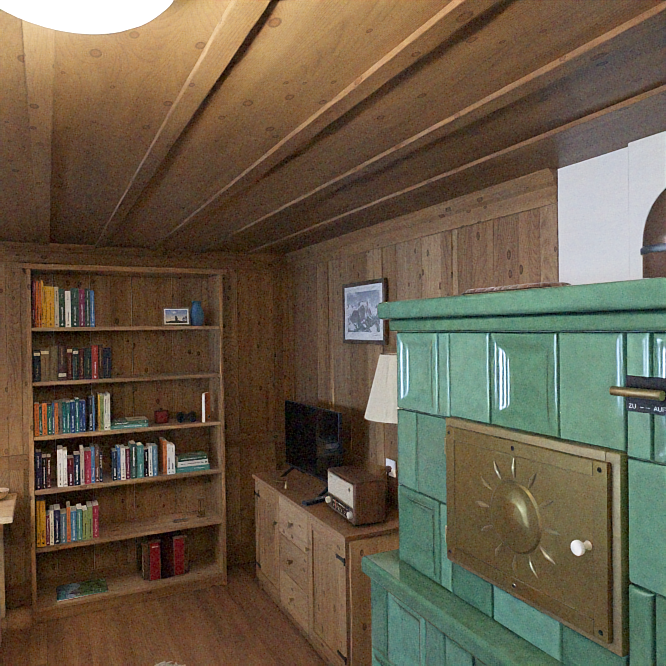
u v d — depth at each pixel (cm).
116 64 123.4
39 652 313.7
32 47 112.2
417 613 144.6
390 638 160.3
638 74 131.9
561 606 110.6
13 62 121.8
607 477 101.3
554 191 210.9
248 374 432.4
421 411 155.8
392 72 125.4
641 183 176.9
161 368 404.8
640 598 98.5
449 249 266.6
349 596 270.8
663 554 94.8
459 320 138.1
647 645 97.5
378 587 165.4
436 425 149.5
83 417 357.7
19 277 365.7
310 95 141.2
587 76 132.6
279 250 418.8
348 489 283.8
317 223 313.3
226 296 425.0
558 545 111.7
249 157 191.4
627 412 100.4
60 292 351.8
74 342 380.5
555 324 112.0
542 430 117.5
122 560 393.0
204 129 164.1
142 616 351.8
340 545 274.0
